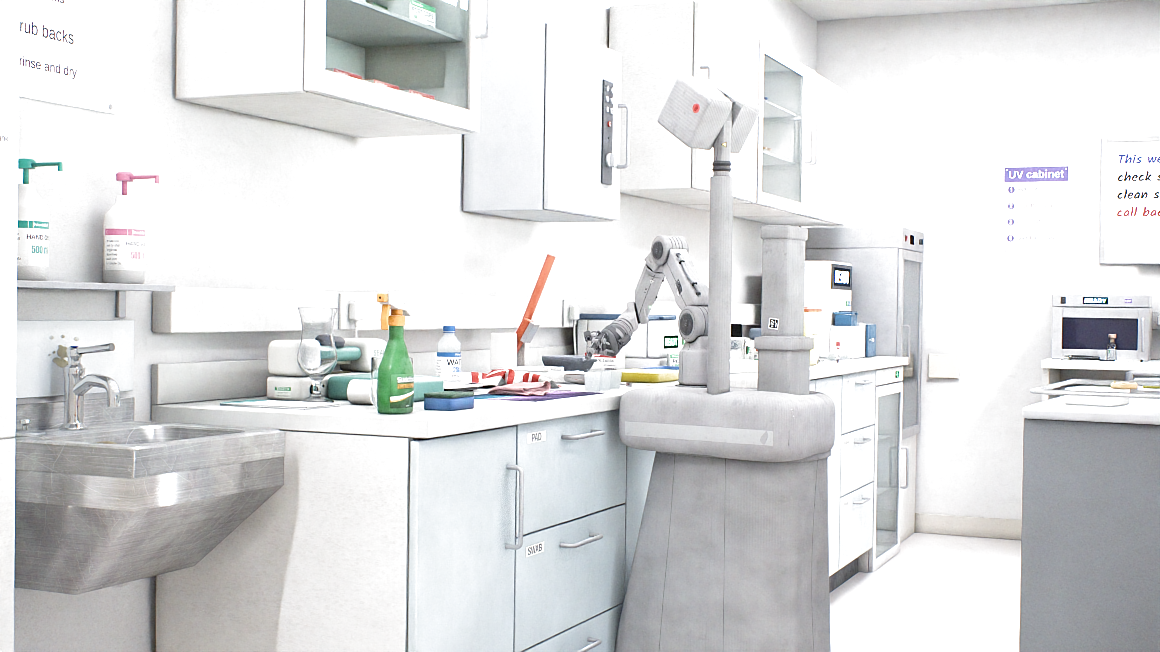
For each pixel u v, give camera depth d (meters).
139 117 2.741
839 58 7.334
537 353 4.339
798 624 3.187
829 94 6.309
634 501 3.512
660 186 4.755
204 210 2.924
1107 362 6.258
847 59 7.317
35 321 2.491
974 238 7.068
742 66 5.141
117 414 2.678
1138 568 2.818
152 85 2.773
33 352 2.488
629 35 4.797
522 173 3.836
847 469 5.583
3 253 2.047
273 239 3.141
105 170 2.659
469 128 3.266
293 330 3.132
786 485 3.187
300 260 3.236
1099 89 6.830
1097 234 6.837
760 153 5.364
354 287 3.442
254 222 3.078
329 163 3.335
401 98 2.990
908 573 6.053
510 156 3.850
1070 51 6.882
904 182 7.205
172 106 2.827
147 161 2.764
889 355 6.671
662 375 3.907
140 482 2.235
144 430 2.618
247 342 3.063
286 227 3.184
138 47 2.734
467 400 2.791
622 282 5.007
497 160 3.866
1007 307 7.007
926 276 7.163
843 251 6.755
